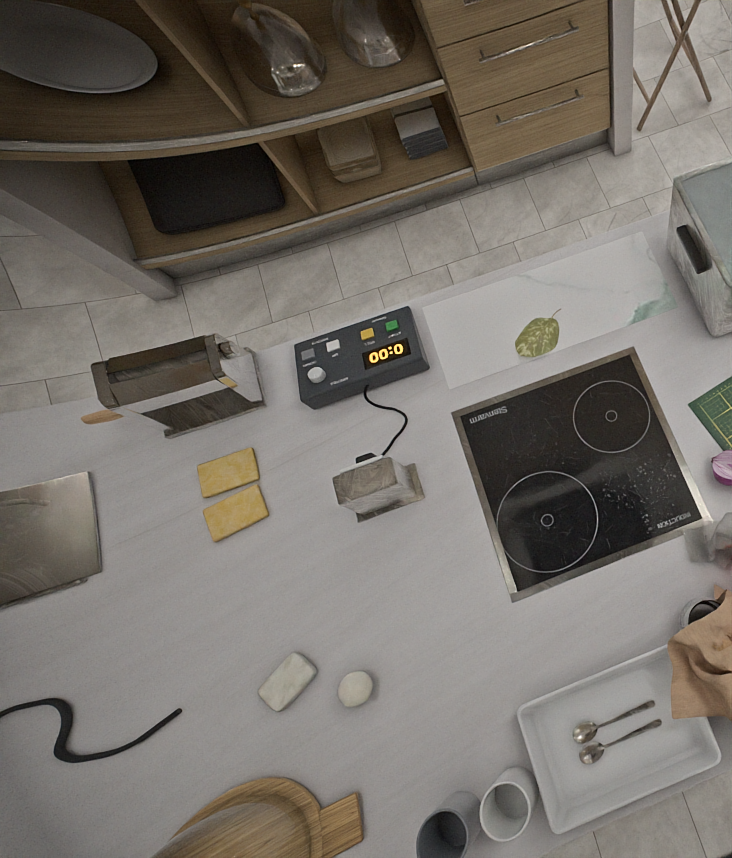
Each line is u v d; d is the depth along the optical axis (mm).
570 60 2052
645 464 1130
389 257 2393
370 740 1001
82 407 1208
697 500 1105
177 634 1067
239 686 1036
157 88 1967
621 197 2446
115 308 2348
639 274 1264
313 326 2306
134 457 1173
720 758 926
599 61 2097
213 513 1122
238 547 1111
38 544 1121
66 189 2141
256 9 1912
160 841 980
